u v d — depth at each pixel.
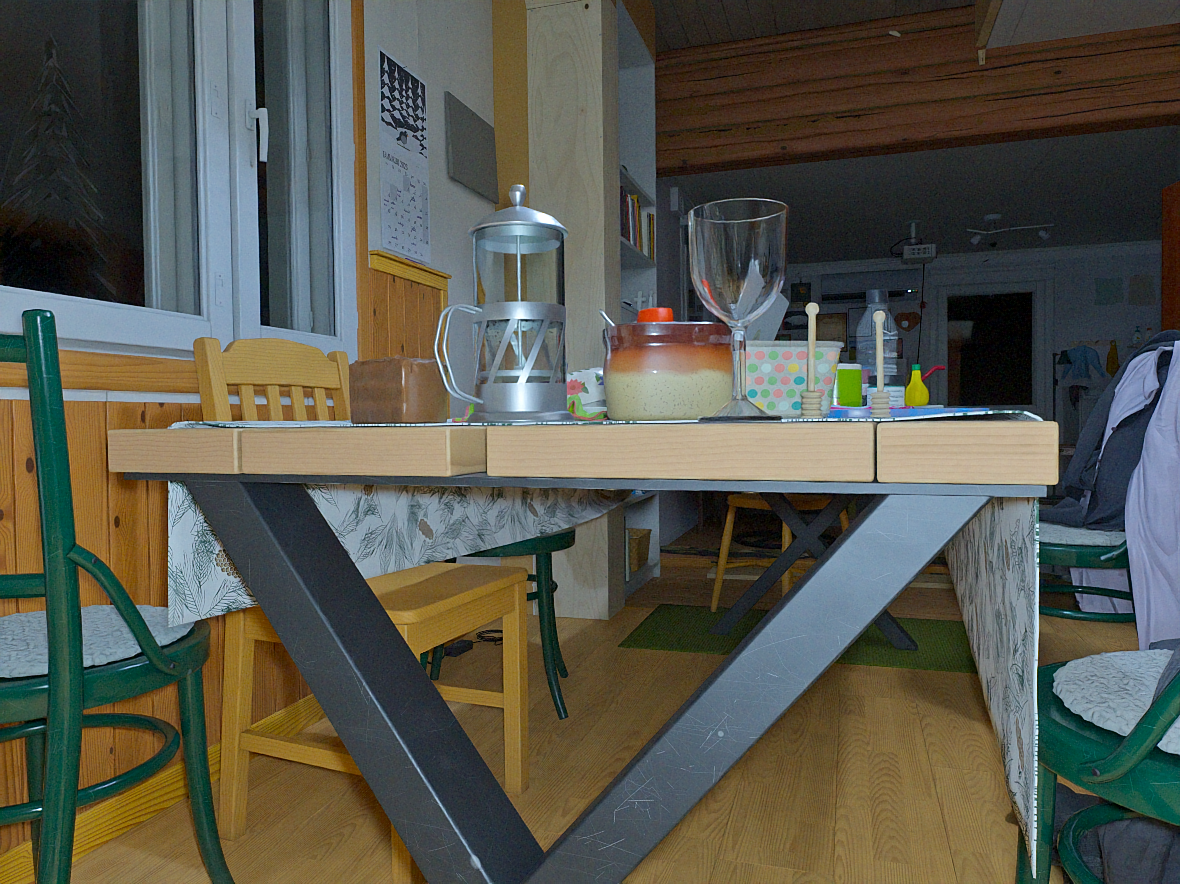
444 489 1.346
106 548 1.498
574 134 3.075
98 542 1.482
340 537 1.094
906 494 0.540
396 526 1.214
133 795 1.542
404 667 0.726
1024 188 5.570
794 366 0.848
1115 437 2.002
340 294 2.188
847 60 4.029
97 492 1.480
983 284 7.727
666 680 2.372
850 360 8.102
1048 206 6.063
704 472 0.586
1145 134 4.517
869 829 1.504
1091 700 0.799
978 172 5.188
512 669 1.655
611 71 3.159
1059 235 7.057
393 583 1.531
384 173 2.416
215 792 1.688
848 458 0.552
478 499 1.453
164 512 1.625
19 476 1.341
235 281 1.820
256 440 0.716
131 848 1.469
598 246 3.058
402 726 0.673
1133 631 2.840
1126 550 1.754
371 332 2.341
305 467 0.698
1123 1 3.412
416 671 0.734
